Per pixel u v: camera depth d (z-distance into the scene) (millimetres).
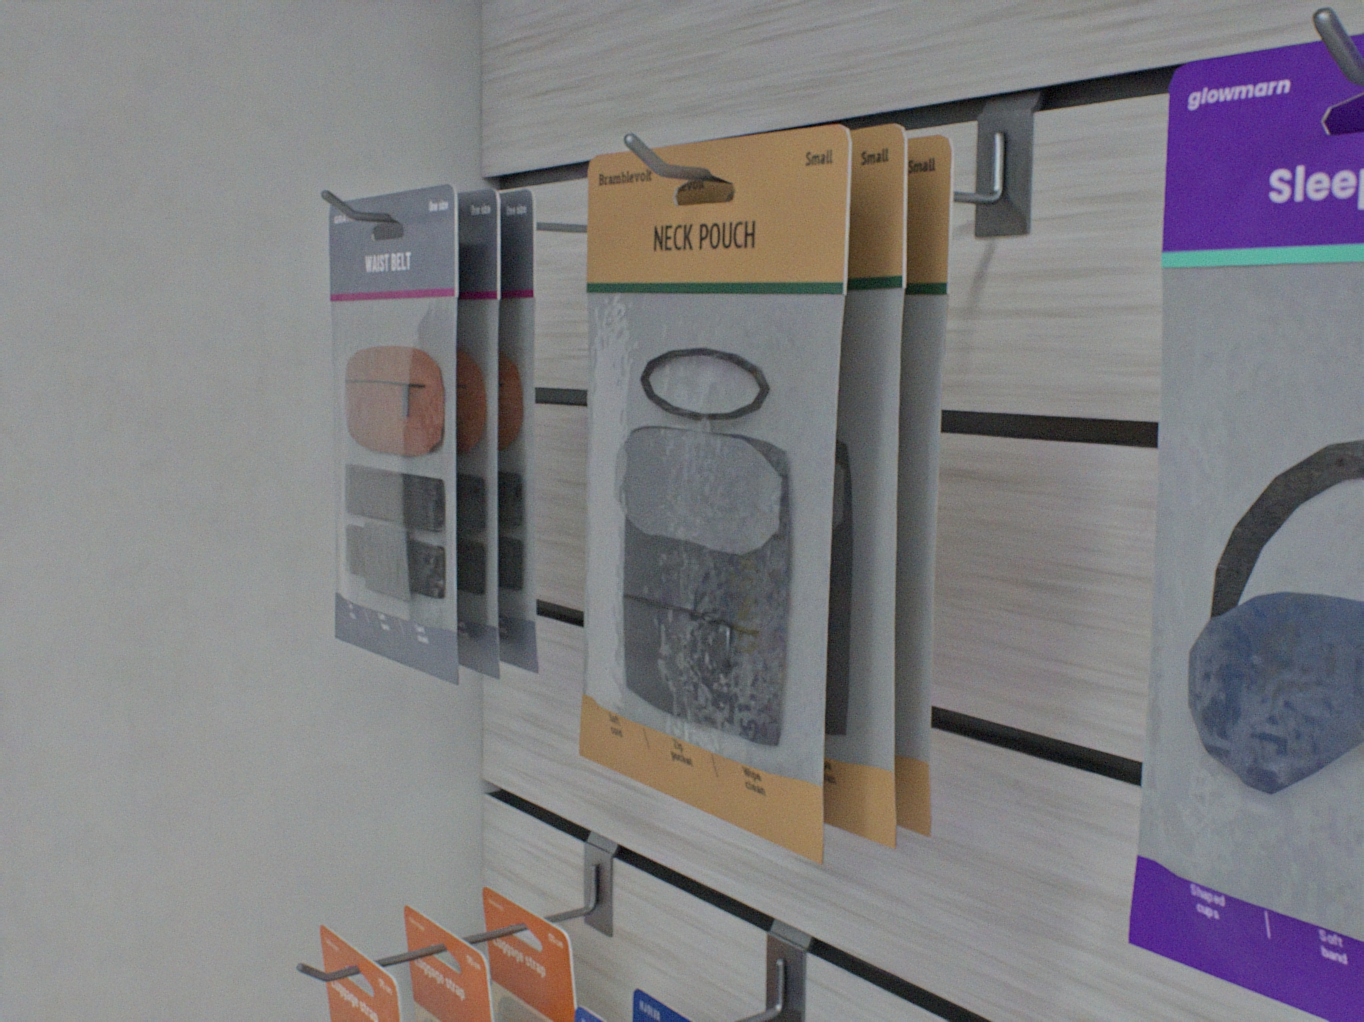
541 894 839
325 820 829
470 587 640
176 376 757
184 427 762
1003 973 568
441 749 868
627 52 729
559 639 809
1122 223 506
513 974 784
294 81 779
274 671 803
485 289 616
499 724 866
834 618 462
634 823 761
